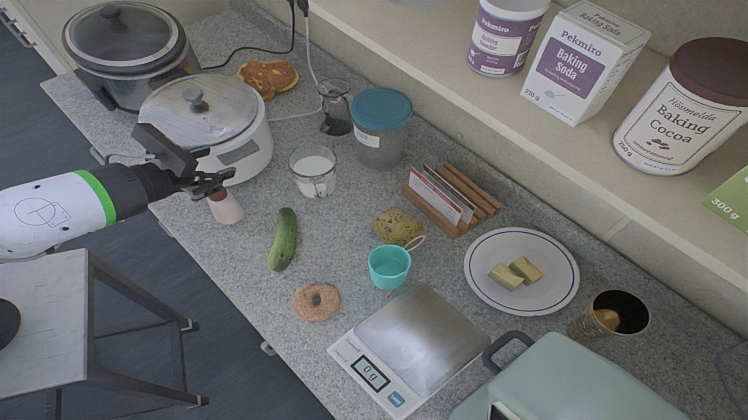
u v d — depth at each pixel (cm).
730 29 52.2
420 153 112.9
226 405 163.6
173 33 108.1
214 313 181.9
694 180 48.3
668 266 83.4
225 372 169.7
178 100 94.9
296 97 123.5
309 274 95.6
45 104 244.4
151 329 178.5
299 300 89.8
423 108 107.6
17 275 105.4
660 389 83.1
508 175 100.6
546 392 53.2
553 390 53.1
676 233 44.9
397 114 94.8
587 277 95.0
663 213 46.1
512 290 91.4
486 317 90.5
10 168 221.3
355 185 107.8
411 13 63.9
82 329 98.6
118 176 70.2
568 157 50.0
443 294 93.1
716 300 80.3
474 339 83.2
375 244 99.3
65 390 166.5
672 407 50.6
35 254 71.8
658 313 90.2
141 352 173.8
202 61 131.4
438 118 105.8
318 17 115.1
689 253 45.1
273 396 165.2
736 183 42.3
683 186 47.9
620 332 80.1
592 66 45.4
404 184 103.2
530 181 96.4
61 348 96.4
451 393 82.9
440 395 82.7
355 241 99.7
